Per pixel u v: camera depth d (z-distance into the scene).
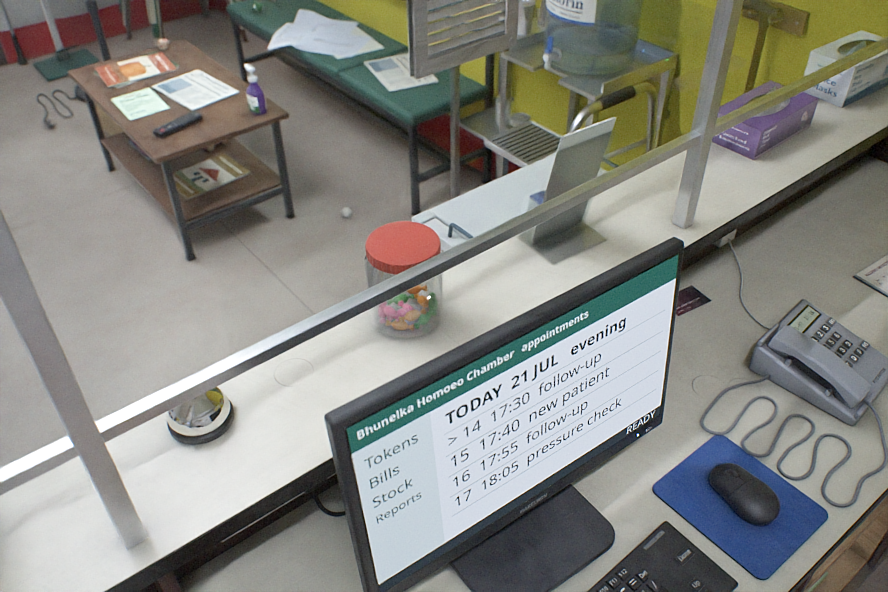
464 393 0.839
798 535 1.089
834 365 1.243
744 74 2.116
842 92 1.555
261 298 2.684
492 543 1.077
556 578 1.035
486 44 0.787
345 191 3.196
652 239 1.231
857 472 1.174
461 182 3.237
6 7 4.087
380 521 0.853
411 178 2.953
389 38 3.293
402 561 0.911
